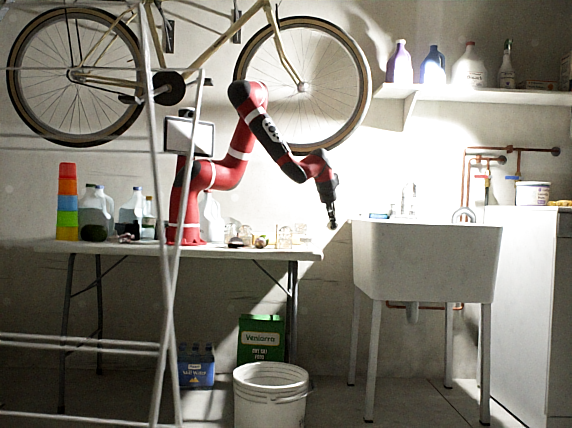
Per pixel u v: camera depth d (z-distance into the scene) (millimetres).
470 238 2087
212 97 2655
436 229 2080
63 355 2104
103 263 2664
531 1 2688
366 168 2689
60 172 2094
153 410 1047
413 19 2673
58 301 2664
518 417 2194
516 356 2230
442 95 2560
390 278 2094
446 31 2680
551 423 1984
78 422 2031
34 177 2641
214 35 2646
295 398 1780
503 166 2710
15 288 2655
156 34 2302
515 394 2227
